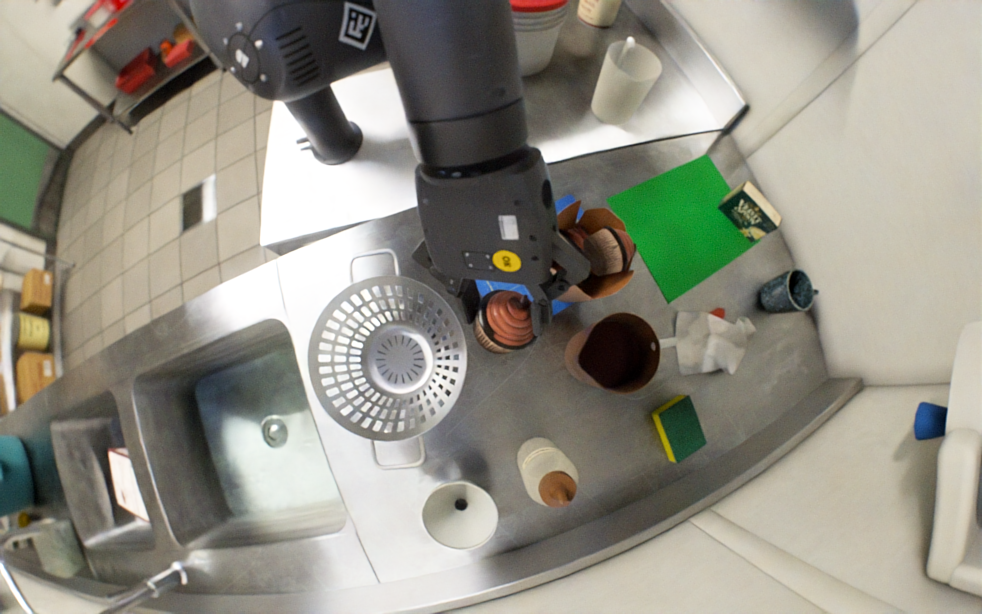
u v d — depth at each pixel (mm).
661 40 716
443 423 562
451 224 245
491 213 227
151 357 563
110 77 1432
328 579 504
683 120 676
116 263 1511
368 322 539
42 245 1366
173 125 1684
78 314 1444
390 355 560
